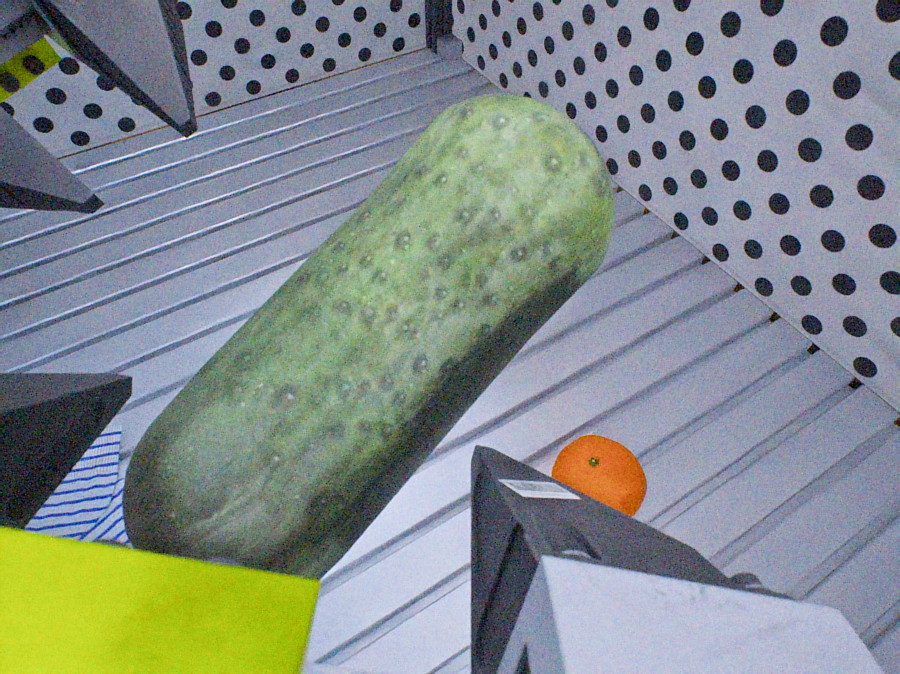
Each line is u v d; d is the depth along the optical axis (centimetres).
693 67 54.5
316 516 12.0
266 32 76.1
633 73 60.9
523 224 12.5
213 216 66.6
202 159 73.0
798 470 48.0
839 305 51.9
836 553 45.2
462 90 82.7
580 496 11.5
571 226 13.0
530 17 71.0
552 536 9.6
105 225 65.7
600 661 6.3
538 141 12.5
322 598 42.0
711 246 61.7
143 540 11.5
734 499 46.5
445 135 13.2
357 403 11.8
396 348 12.0
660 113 60.1
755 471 47.9
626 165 67.5
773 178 52.2
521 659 7.7
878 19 40.4
